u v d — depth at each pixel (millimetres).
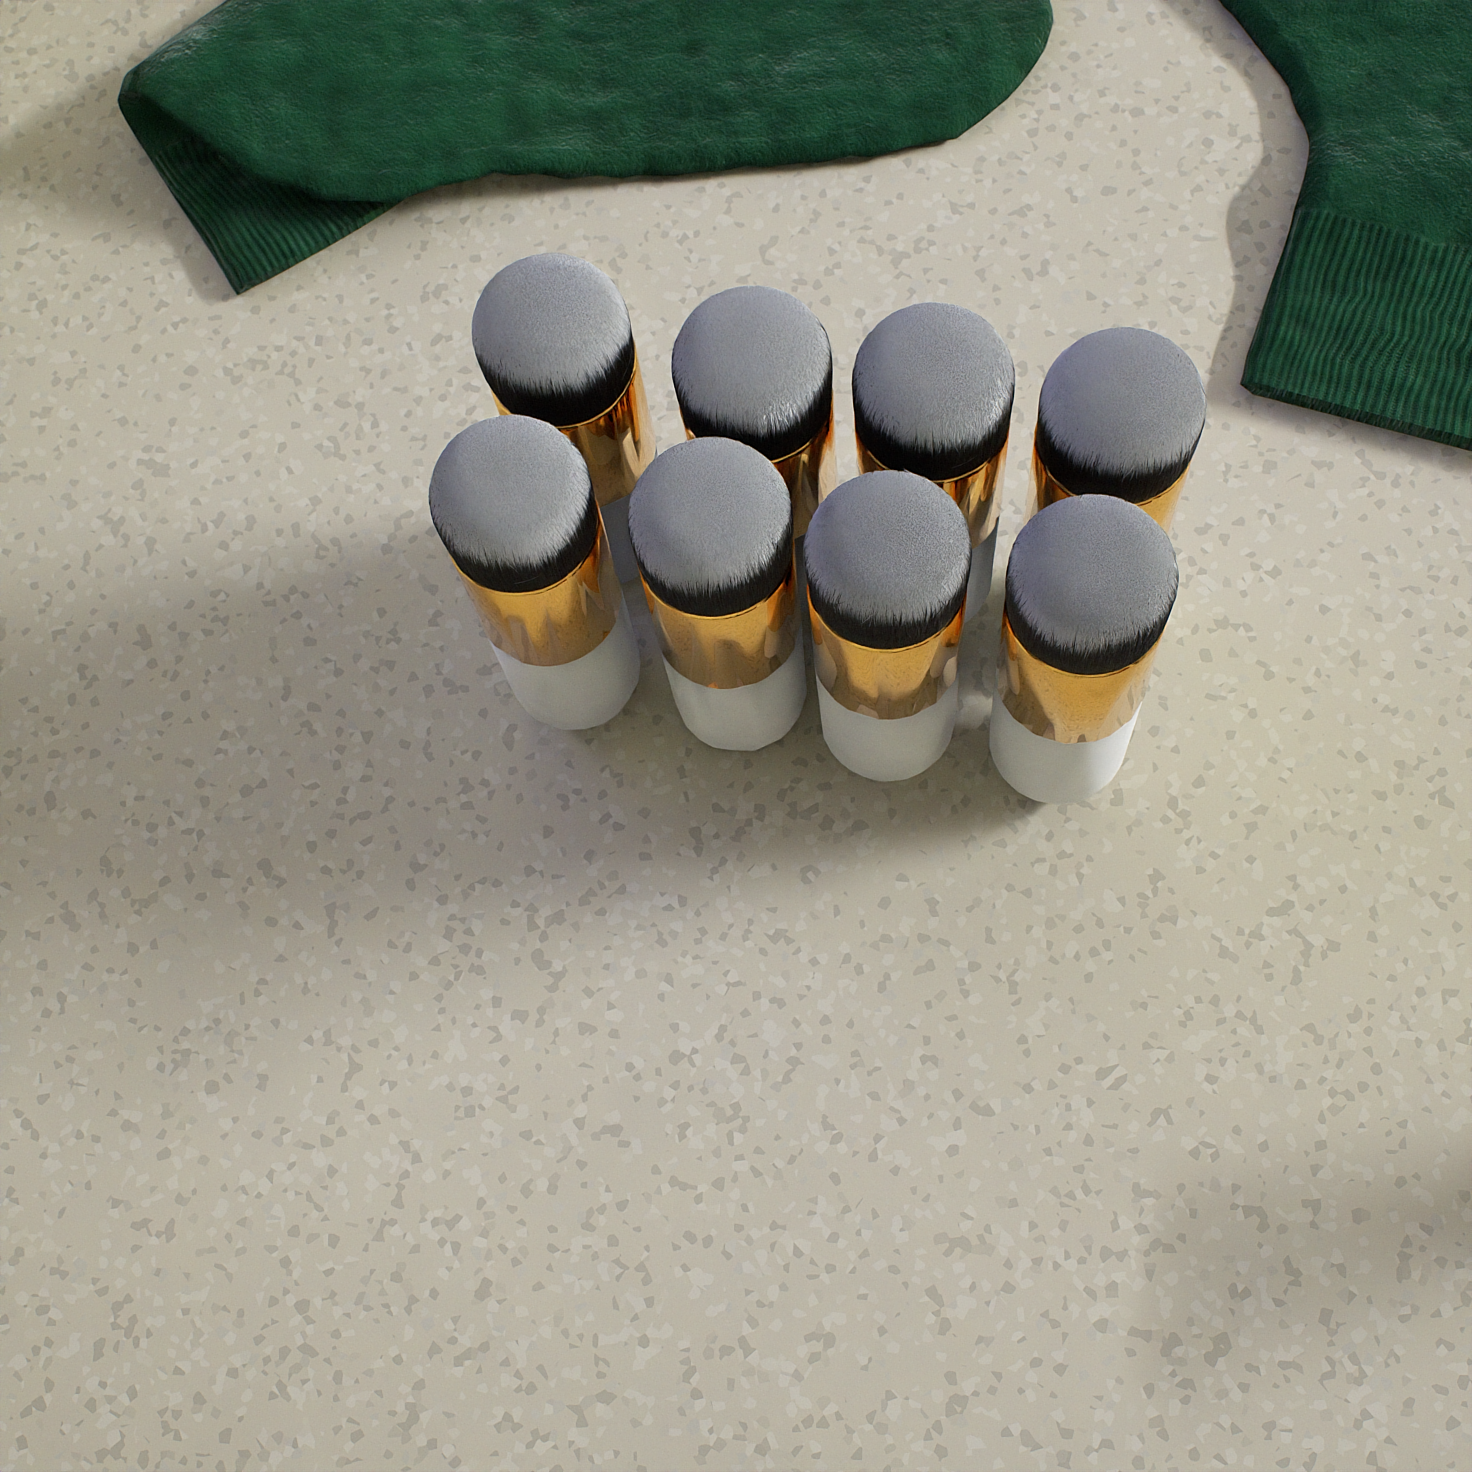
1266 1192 405
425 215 500
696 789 444
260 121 490
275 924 440
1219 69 498
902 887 433
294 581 468
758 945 431
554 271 374
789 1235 409
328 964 436
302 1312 411
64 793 454
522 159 493
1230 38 501
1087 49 503
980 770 440
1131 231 484
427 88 496
